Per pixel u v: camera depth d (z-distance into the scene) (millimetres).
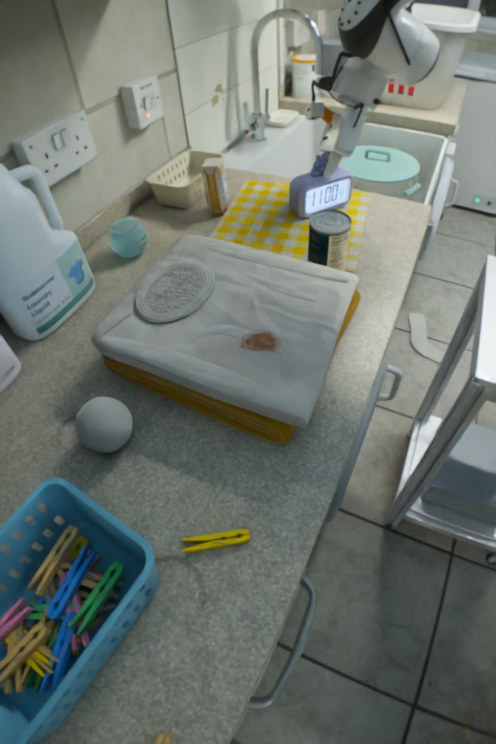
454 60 1099
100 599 341
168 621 368
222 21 916
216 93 1005
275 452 480
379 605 1125
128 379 559
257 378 469
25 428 519
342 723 938
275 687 409
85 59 633
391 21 507
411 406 1563
